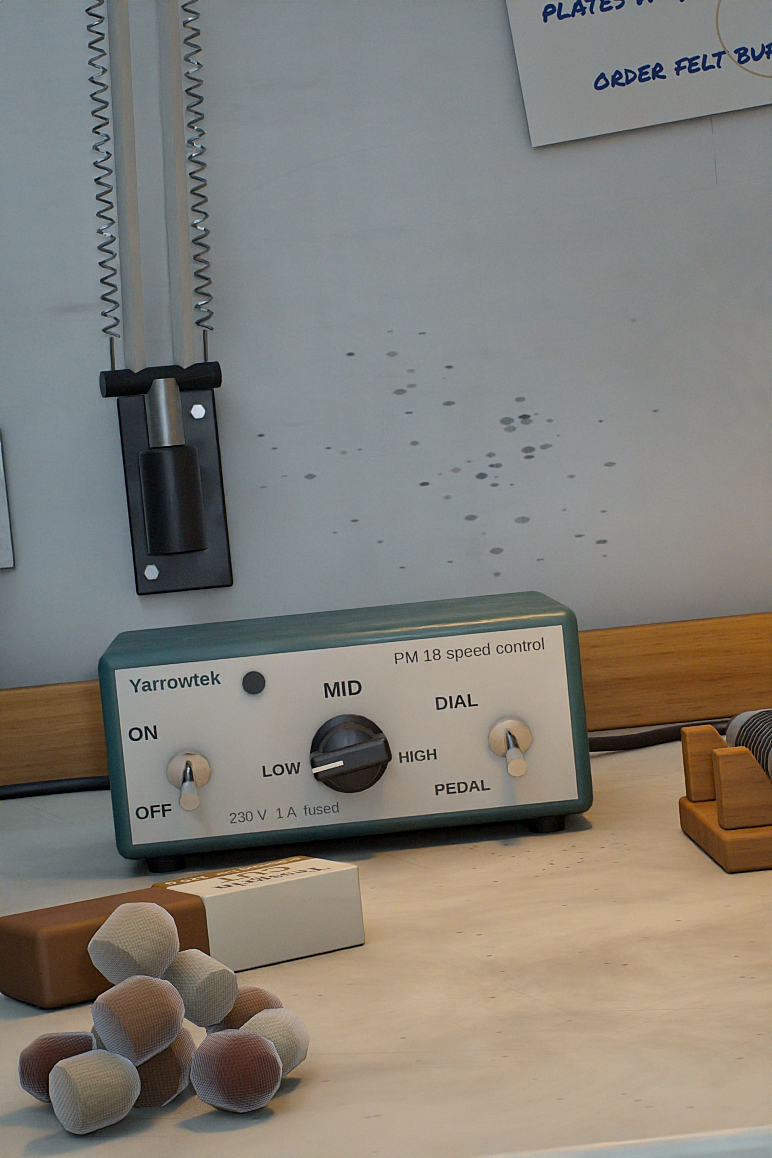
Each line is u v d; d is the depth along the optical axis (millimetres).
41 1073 590
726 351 1210
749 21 1199
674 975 673
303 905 741
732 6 1199
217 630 958
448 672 907
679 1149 525
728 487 1213
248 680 903
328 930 745
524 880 831
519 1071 591
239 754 905
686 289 1208
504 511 1209
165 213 1195
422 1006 666
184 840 906
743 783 814
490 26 1197
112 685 902
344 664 905
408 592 1209
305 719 906
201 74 1193
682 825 889
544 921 761
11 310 1194
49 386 1197
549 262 1204
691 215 1206
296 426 1203
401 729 907
